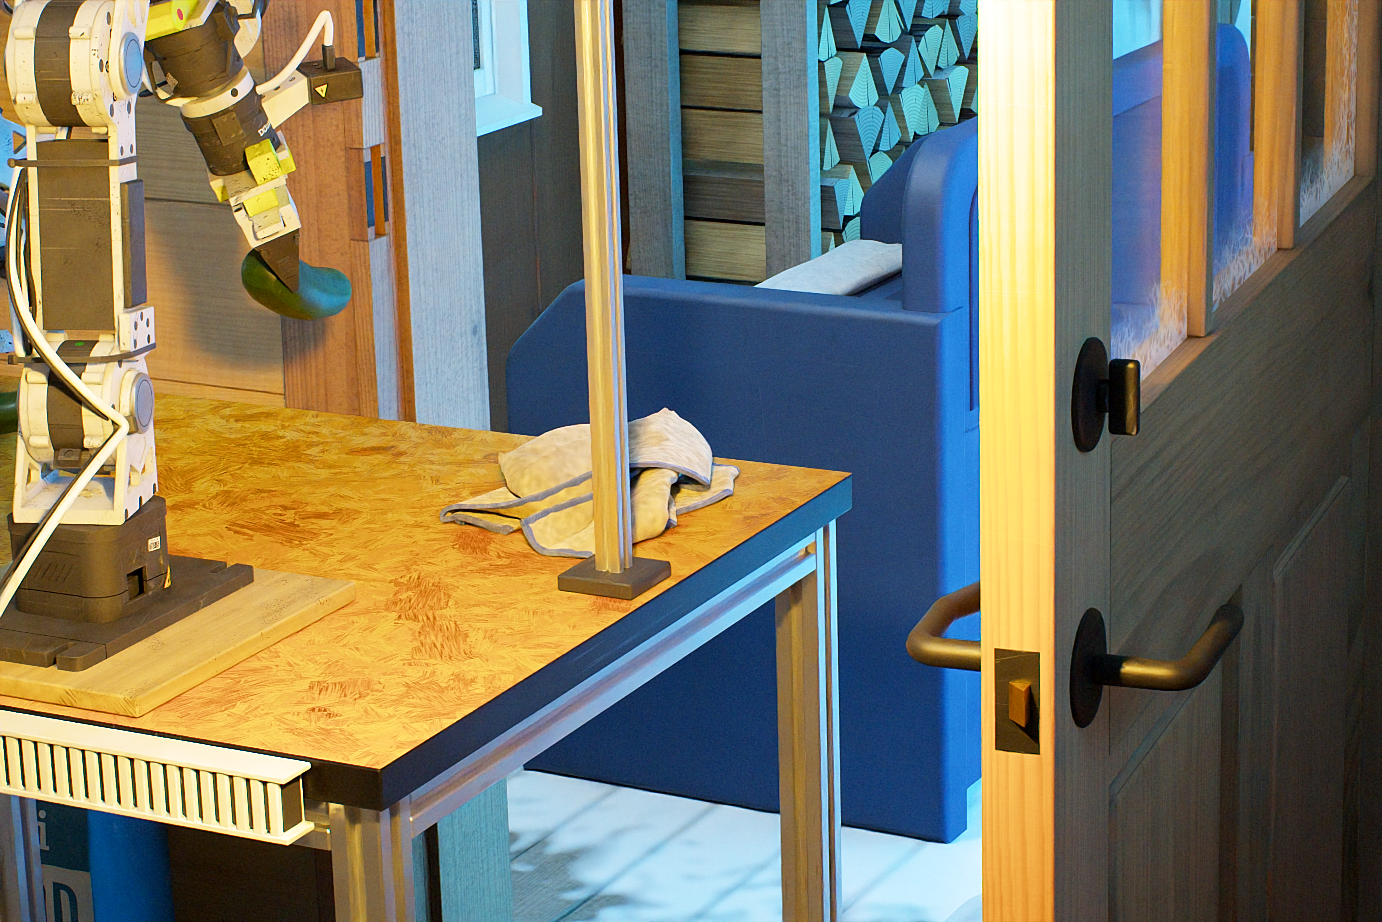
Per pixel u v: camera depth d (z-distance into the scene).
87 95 2.248
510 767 2.258
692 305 4.020
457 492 2.657
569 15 5.585
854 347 3.928
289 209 2.531
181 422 2.879
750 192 5.667
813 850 2.727
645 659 2.427
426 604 2.395
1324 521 2.429
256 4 2.566
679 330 4.037
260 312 3.192
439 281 3.197
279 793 2.098
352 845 2.136
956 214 3.879
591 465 2.599
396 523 2.583
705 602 2.471
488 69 5.458
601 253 2.349
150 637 2.298
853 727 4.062
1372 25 2.459
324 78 2.568
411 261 3.130
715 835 4.094
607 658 2.343
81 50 2.244
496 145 5.433
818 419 3.976
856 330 3.921
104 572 2.291
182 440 2.824
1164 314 2.018
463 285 3.235
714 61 5.633
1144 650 1.941
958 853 4.019
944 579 3.956
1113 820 1.934
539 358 4.144
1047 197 1.695
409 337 3.146
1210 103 2.011
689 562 2.469
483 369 3.283
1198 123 2.010
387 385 3.139
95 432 2.285
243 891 3.388
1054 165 1.690
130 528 2.303
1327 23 2.471
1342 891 2.646
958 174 3.872
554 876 3.990
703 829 4.113
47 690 2.217
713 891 3.933
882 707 4.035
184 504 2.647
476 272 3.252
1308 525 2.401
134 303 2.308
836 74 5.576
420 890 3.286
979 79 1.692
